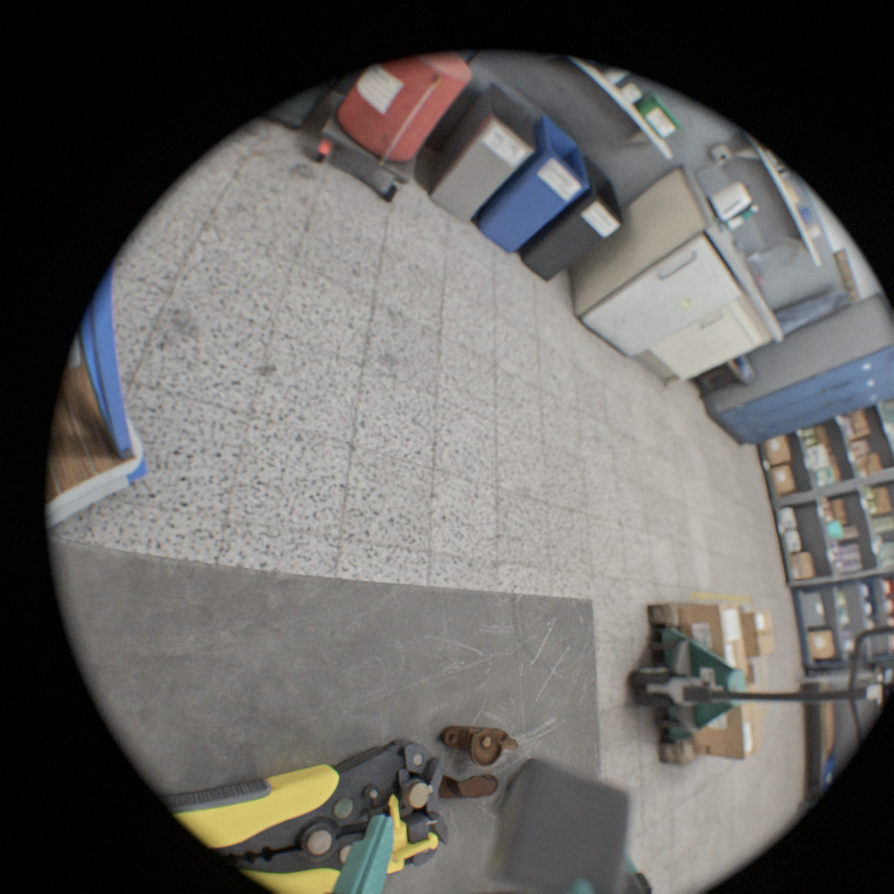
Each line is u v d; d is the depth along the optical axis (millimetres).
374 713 250
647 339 2515
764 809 2609
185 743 179
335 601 254
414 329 1492
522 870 61
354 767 217
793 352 3090
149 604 187
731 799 2245
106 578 175
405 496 1277
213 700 194
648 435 2634
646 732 1799
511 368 1827
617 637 1829
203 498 899
